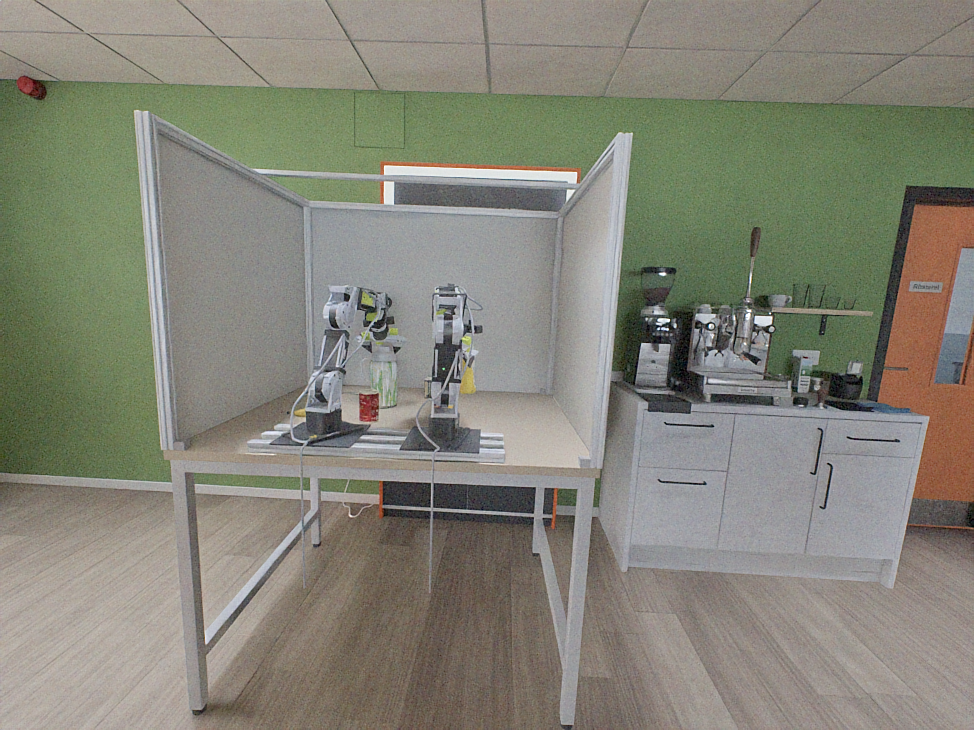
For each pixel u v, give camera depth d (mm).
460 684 1571
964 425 2799
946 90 2237
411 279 2199
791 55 1994
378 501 2904
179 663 1607
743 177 2514
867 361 2651
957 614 2065
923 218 2614
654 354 2389
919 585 2277
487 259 2182
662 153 2510
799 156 2485
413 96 2512
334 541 2445
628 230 2584
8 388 2890
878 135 2452
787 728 1459
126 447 2924
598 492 2848
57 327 2811
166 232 1238
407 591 2056
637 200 2555
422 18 1846
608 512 2604
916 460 2131
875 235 2536
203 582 2056
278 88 2533
